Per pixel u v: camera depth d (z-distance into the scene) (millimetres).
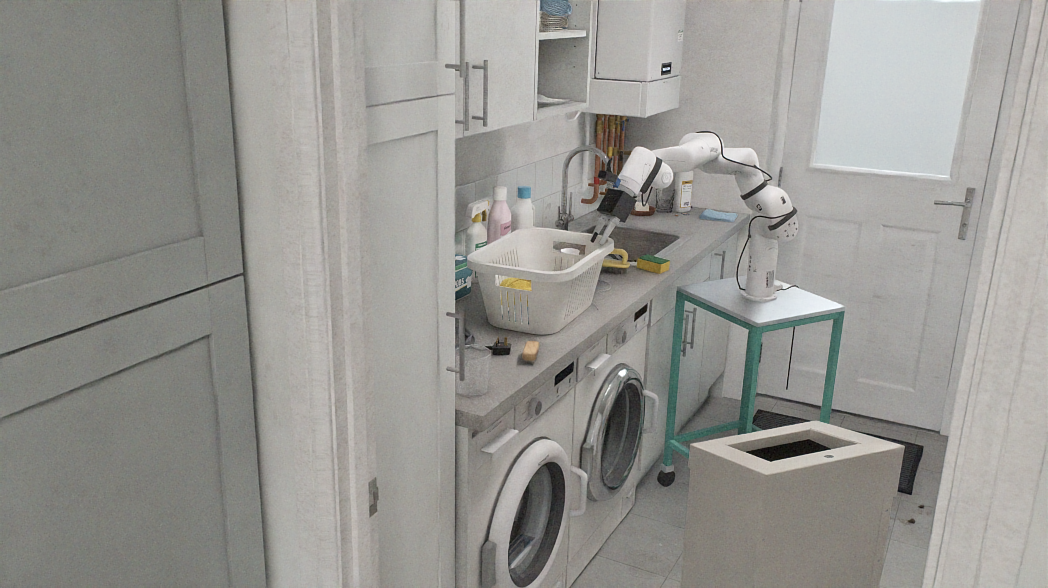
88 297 1136
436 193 1871
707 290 3270
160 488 1303
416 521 2023
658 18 3541
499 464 2294
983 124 3644
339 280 1355
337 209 1324
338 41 1249
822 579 2229
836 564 2232
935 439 3992
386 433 1855
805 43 3869
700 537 2330
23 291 1059
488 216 3064
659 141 4174
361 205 1373
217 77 1260
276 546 1547
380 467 1856
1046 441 925
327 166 1288
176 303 1261
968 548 991
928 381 4003
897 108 3779
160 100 1192
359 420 1440
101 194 1137
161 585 1336
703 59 3983
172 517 1332
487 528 2313
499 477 2306
